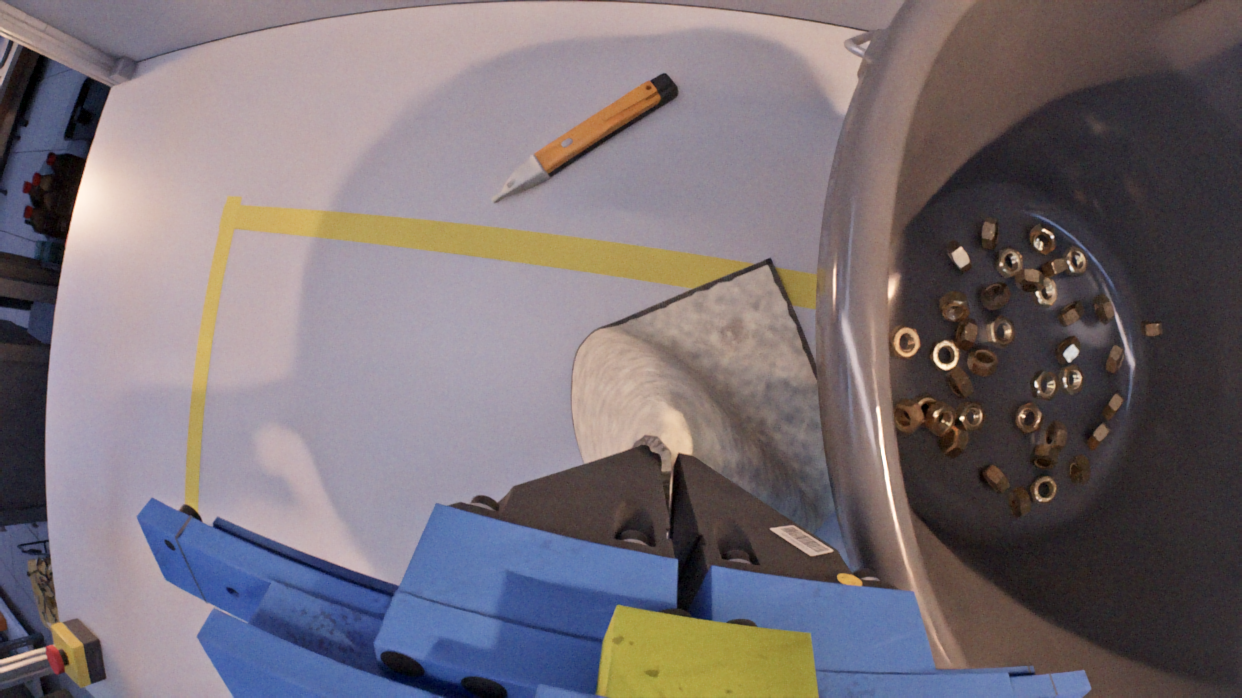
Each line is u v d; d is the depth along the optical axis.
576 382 0.341
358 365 0.439
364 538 0.429
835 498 0.157
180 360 0.479
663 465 0.152
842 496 0.150
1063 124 0.265
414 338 0.432
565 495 0.119
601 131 0.400
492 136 0.432
